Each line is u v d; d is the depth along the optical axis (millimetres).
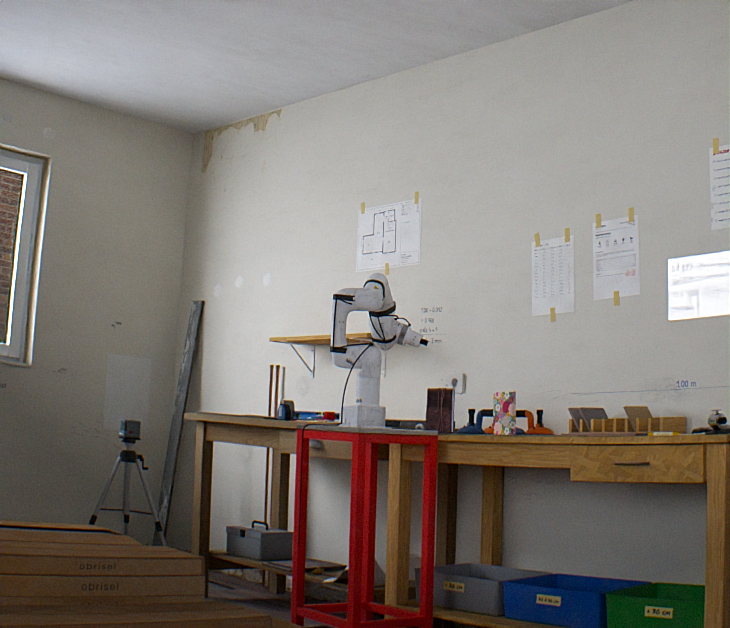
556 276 4031
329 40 4653
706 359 3471
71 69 5147
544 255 4103
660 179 3830
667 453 2830
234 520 4954
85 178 5567
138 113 5834
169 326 5721
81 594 2416
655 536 3375
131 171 5796
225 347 5388
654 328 3657
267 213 5442
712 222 3620
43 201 5387
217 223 5744
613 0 4153
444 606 3326
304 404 4831
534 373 3965
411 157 4796
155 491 5354
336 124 5242
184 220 5978
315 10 4332
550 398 3876
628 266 3814
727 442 2738
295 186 5337
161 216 5870
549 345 3957
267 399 5031
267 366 5101
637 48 4077
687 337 3551
